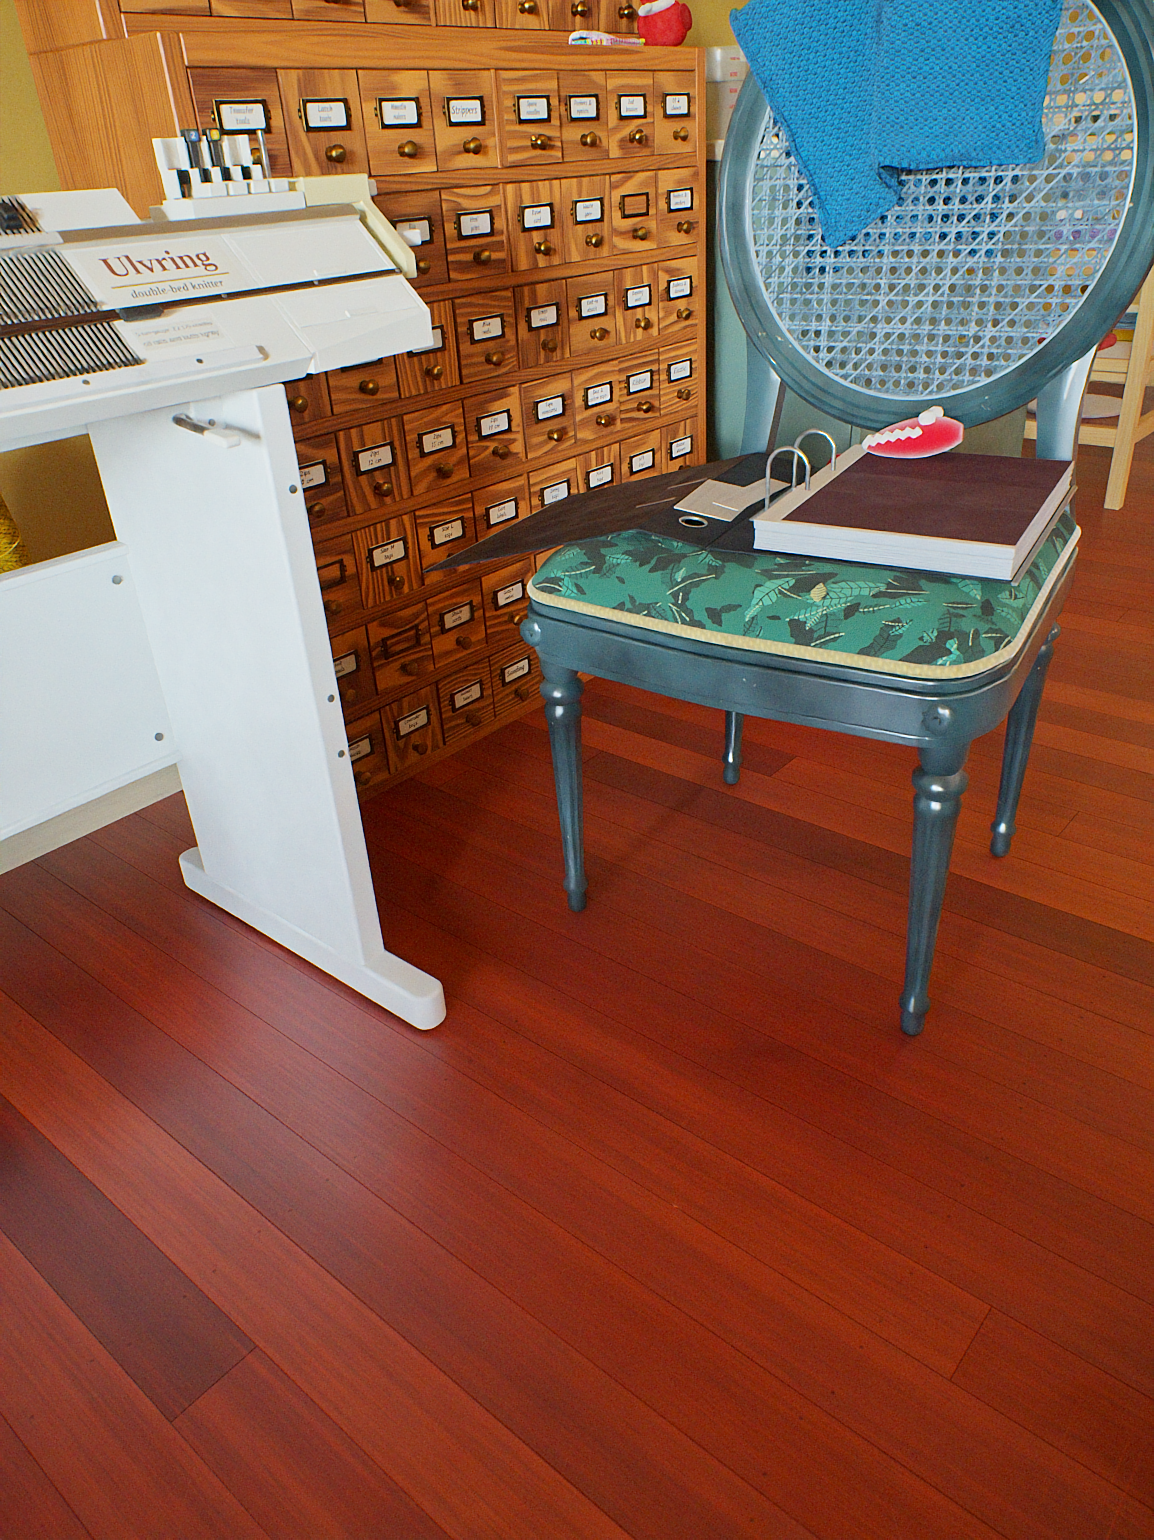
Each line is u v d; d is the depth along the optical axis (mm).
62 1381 858
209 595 1094
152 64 1130
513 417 1617
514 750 1720
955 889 1345
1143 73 1035
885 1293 884
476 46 1395
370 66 1292
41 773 1168
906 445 1186
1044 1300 872
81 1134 1078
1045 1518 737
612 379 1753
